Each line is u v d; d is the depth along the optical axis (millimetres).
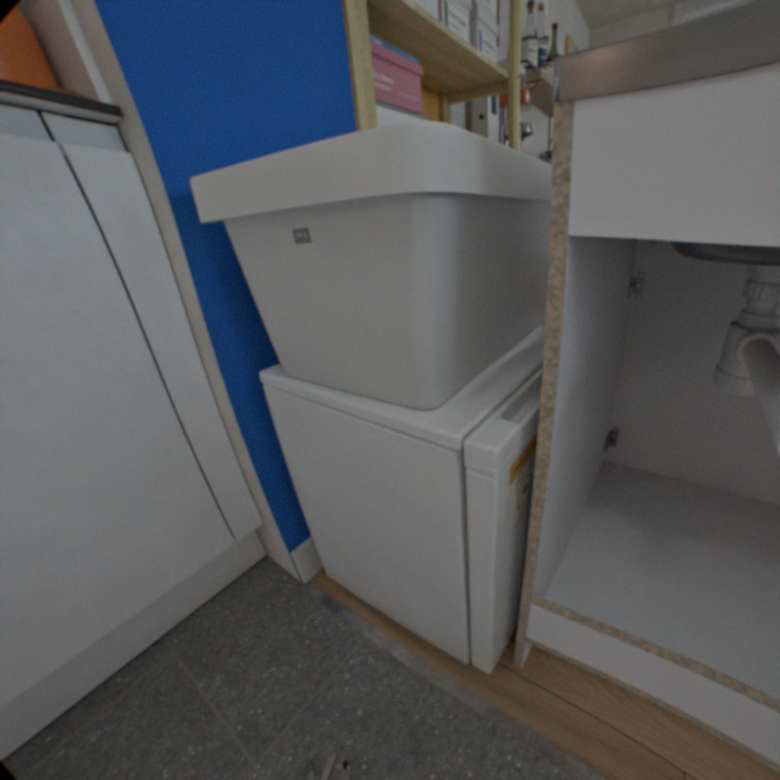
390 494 493
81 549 480
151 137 409
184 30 414
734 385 517
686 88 211
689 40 201
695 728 518
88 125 412
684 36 201
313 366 485
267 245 407
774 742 390
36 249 390
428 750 509
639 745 503
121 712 559
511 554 493
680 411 824
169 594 664
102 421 473
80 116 406
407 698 576
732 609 570
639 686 473
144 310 490
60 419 435
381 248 333
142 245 470
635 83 222
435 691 586
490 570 446
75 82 422
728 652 510
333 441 517
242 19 460
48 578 457
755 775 472
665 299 746
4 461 403
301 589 776
